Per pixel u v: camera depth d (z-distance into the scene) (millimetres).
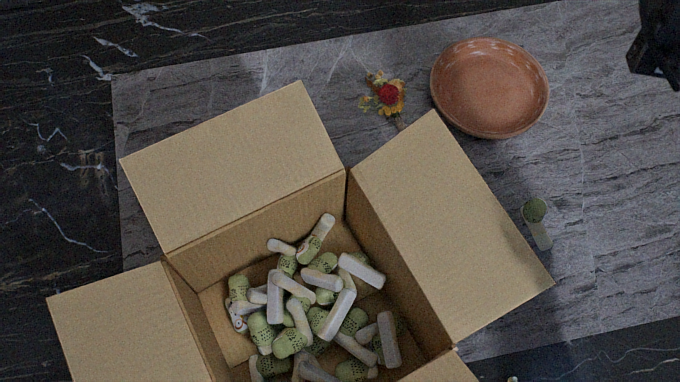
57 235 708
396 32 834
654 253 702
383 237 572
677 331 665
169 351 495
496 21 843
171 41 826
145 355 487
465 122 765
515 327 665
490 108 772
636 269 694
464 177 525
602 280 688
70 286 683
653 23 401
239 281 640
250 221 571
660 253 702
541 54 819
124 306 503
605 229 714
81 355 470
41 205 724
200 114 777
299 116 576
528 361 651
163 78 800
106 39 827
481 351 654
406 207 545
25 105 782
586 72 808
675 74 418
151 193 545
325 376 599
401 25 840
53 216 718
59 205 724
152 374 480
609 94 793
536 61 780
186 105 783
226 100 786
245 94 790
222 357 629
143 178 546
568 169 747
